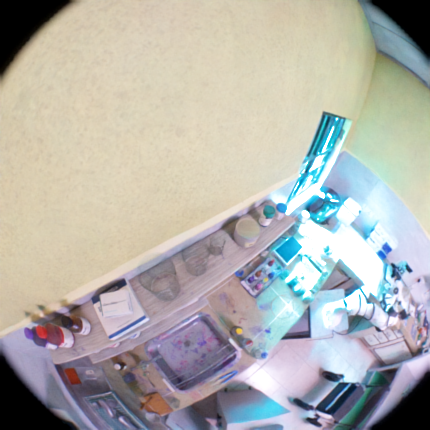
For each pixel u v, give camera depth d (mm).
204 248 510
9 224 94
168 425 325
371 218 1340
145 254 407
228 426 366
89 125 144
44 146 107
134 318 316
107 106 145
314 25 164
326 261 1186
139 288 397
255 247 531
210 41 151
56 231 186
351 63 365
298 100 373
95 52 78
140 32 91
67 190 171
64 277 244
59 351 179
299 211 1493
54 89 73
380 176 1101
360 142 1155
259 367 1212
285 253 1128
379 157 1034
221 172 393
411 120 518
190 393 518
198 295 411
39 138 95
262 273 1063
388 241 1118
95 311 319
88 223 234
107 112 151
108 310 289
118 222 285
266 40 184
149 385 507
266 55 214
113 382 453
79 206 202
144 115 191
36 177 117
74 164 160
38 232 154
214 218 519
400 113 599
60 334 188
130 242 342
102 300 301
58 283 235
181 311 593
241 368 658
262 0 94
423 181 633
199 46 151
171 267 455
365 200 1348
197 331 921
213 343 875
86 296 319
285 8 114
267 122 366
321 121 751
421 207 720
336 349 1257
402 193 916
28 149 87
